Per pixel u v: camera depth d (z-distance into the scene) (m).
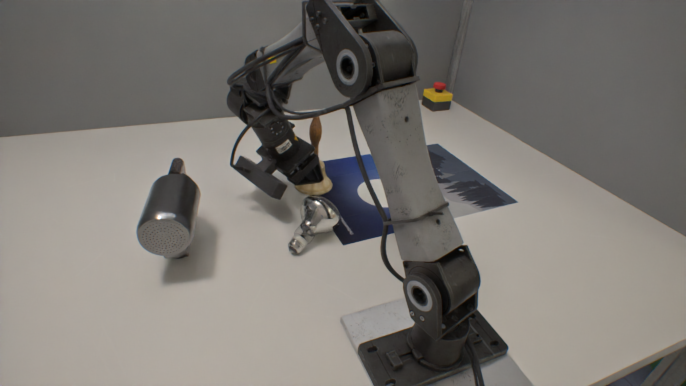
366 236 0.722
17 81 0.893
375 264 0.662
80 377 0.466
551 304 0.615
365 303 0.590
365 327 0.540
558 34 0.974
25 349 0.491
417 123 0.445
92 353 0.493
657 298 0.642
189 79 1.034
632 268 0.700
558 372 0.516
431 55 1.285
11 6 0.823
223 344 0.516
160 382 0.468
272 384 0.475
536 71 1.049
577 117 0.963
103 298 0.565
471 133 1.153
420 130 0.448
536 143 1.085
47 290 0.570
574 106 0.965
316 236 0.713
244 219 0.740
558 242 0.747
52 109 0.949
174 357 0.496
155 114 1.046
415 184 0.440
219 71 1.053
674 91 0.770
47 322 0.526
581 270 0.686
